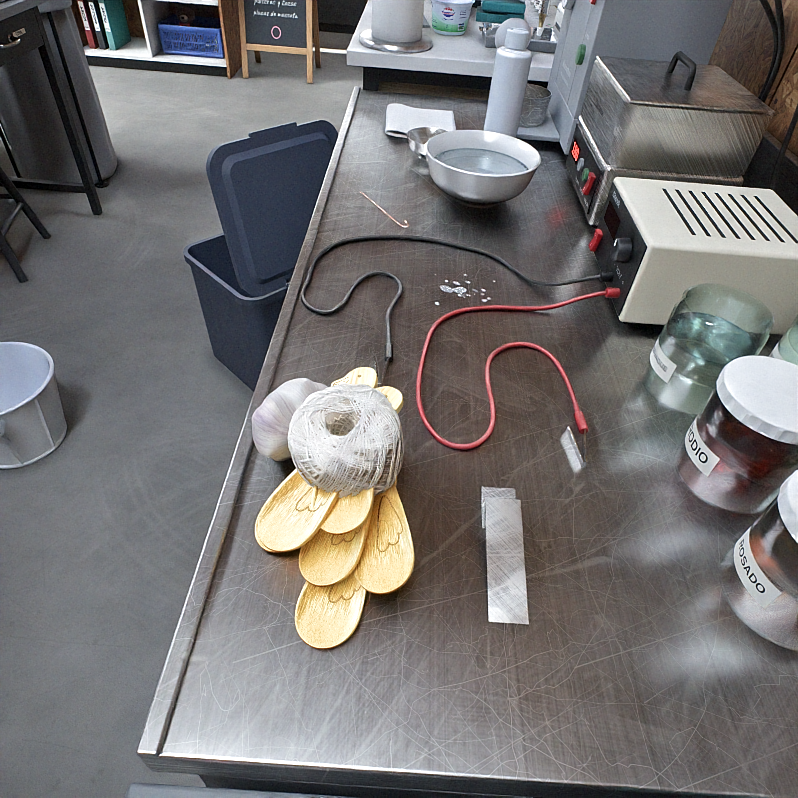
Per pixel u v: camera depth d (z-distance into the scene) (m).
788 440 0.364
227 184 1.234
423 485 0.424
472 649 0.340
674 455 0.461
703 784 0.297
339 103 3.541
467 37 1.214
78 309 1.913
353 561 0.353
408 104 1.033
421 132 0.874
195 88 3.570
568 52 0.908
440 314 0.579
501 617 0.353
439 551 0.385
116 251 2.181
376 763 0.295
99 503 1.380
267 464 0.429
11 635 1.148
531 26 1.330
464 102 1.061
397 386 0.499
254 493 0.409
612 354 0.550
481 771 0.295
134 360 1.751
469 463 0.442
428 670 0.329
